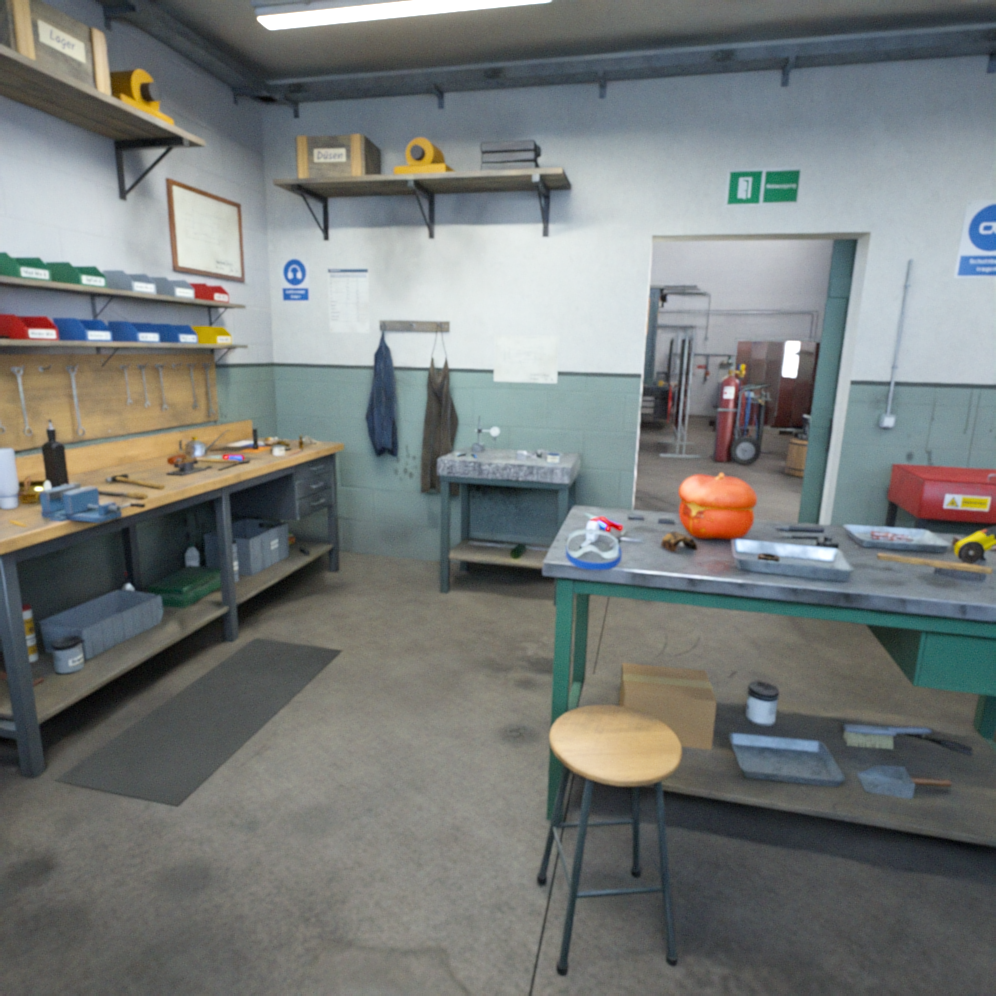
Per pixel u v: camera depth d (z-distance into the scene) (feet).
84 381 10.301
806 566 5.930
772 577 5.988
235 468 10.979
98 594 10.939
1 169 8.830
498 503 14.838
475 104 13.201
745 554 6.640
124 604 10.261
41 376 9.573
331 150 12.924
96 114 9.369
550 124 12.945
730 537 7.000
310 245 14.640
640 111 12.519
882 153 11.736
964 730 7.735
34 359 9.445
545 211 13.267
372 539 15.794
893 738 7.538
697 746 7.258
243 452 12.619
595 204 13.051
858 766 7.006
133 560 11.204
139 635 9.731
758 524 7.861
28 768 7.478
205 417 13.153
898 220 11.888
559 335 13.747
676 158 12.538
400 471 15.251
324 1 9.224
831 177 11.998
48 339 9.010
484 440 14.610
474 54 12.611
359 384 15.047
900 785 6.505
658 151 12.587
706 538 7.091
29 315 9.376
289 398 15.545
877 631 6.972
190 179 12.322
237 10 11.156
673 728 7.257
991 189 11.464
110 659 8.977
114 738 8.270
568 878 5.399
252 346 14.592
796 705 8.203
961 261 11.777
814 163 12.016
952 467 12.181
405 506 15.405
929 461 12.576
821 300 50.612
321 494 13.663
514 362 14.081
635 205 12.881
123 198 10.792
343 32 11.850
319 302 14.868
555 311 13.665
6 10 7.613
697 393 54.191
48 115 9.435
